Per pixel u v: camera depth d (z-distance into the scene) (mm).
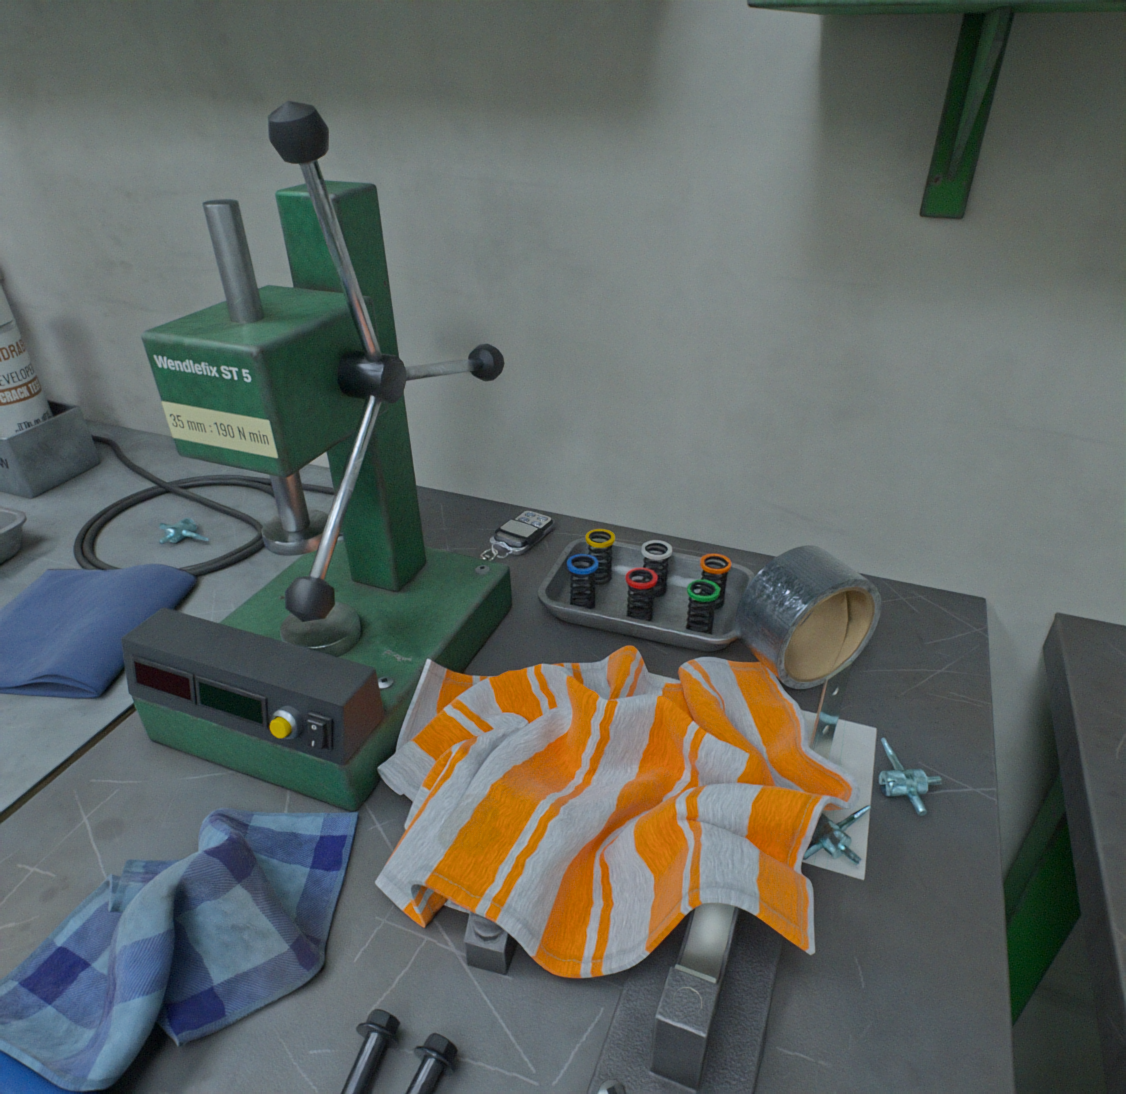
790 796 419
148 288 848
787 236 588
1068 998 894
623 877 442
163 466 890
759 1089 364
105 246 839
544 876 410
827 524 698
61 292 899
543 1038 383
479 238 679
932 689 584
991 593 675
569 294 675
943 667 604
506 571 640
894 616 656
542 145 619
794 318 617
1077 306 543
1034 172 513
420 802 478
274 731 463
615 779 509
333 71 649
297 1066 373
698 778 504
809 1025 387
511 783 459
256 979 399
